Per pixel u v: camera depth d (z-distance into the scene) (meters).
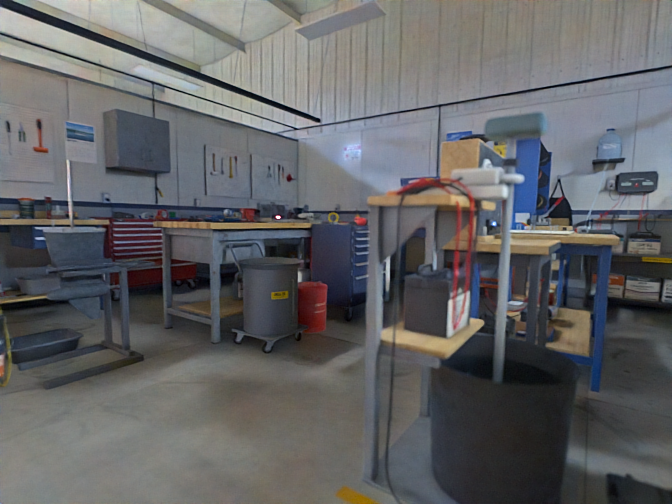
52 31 6.685
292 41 6.875
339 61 6.324
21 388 1.988
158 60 3.618
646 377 2.249
